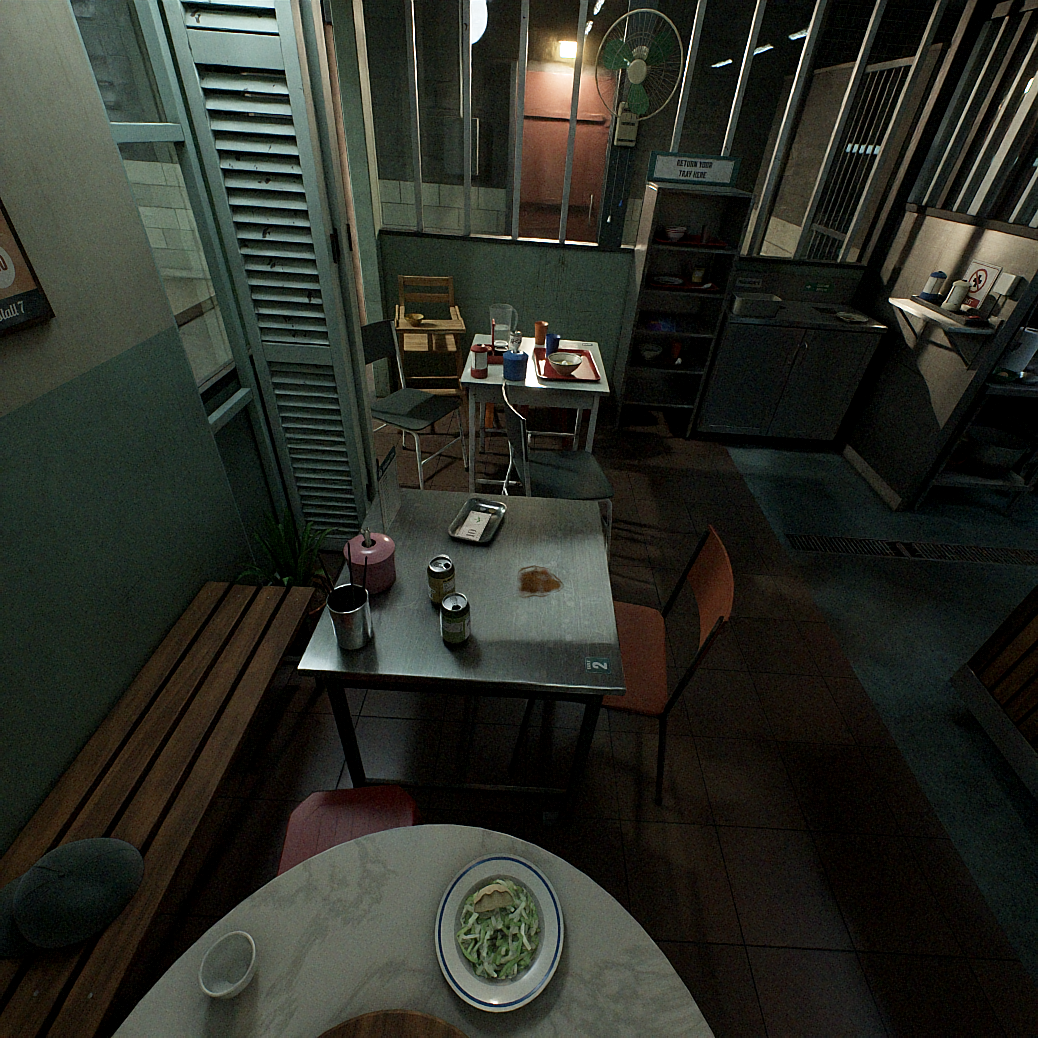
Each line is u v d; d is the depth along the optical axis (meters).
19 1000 0.907
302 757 1.730
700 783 1.743
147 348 1.396
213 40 1.429
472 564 1.428
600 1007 0.721
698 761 1.804
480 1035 0.692
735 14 4.505
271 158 1.607
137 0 1.349
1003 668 1.743
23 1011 0.897
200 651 1.504
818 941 1.416
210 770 1.238
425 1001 0.715
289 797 1.627
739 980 1.340
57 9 1.080
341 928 0.774
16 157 1.015
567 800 1.519
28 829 1.117
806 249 4.321
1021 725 1.670
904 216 3.211
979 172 2.730
